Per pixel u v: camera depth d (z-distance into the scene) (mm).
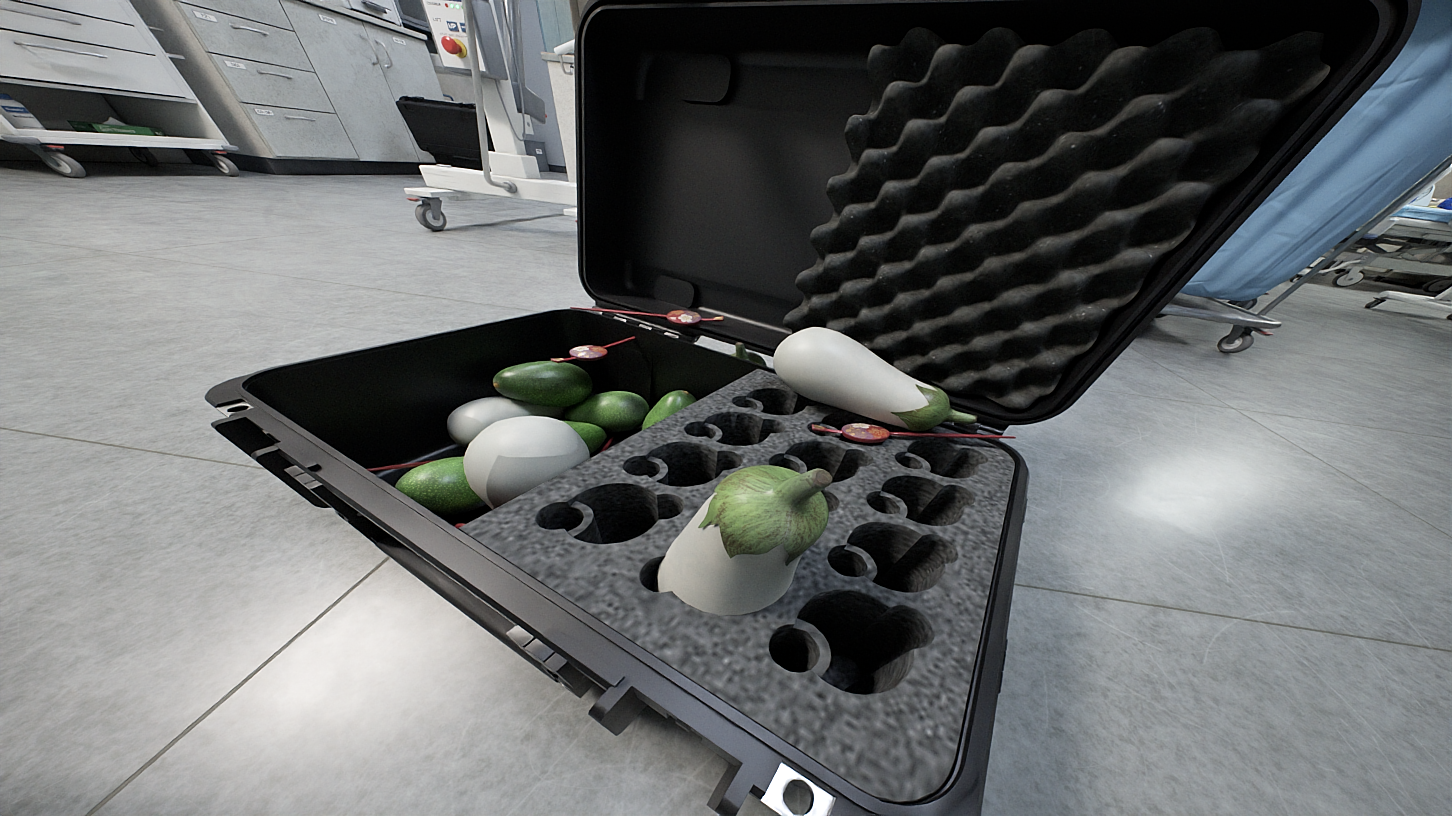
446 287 935
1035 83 258
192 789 219
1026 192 290
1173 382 919
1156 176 255
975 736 155
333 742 242
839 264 357
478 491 259
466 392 450
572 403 467
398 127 2559
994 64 273
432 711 259
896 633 224
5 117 1410
